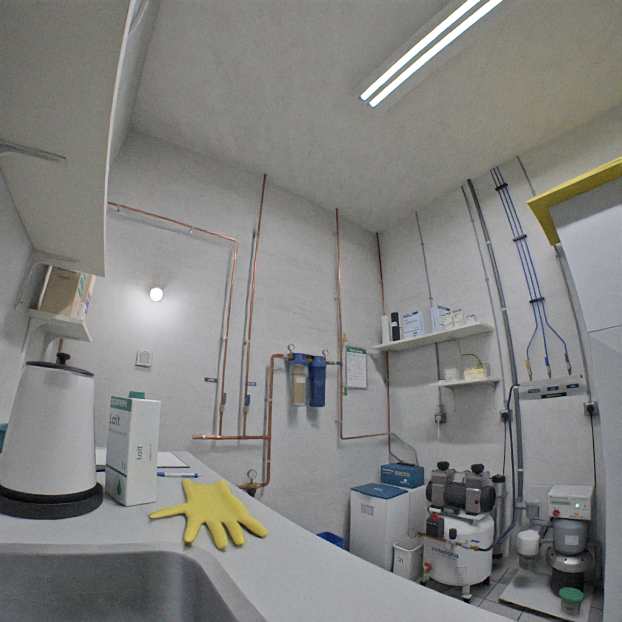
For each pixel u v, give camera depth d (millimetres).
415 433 2034
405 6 910
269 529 361
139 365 1336
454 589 1104
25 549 187
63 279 829
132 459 401
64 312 812
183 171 1740
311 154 1879
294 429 1758
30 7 175
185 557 257
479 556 1030
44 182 448
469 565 1019
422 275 2285
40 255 707
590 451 1064
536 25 846
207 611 201
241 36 1085
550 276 1435
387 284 2596
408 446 2015
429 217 2310
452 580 1021
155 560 251
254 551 291
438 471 1408
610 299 843
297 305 2018
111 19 212
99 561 219
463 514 1173
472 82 1224
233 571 242
